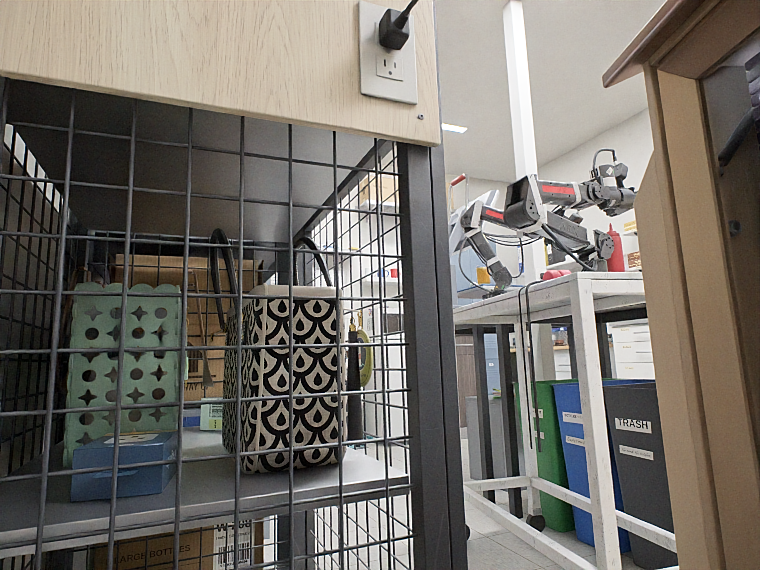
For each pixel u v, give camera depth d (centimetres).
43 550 38.0
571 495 158.8
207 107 45.8
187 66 45.1
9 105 51.4
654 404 144.1
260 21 48.8
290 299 48.2
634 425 150.3
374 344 51.3
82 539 39.1
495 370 430.5
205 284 111.7
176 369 65.4
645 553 147.5
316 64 50.6
